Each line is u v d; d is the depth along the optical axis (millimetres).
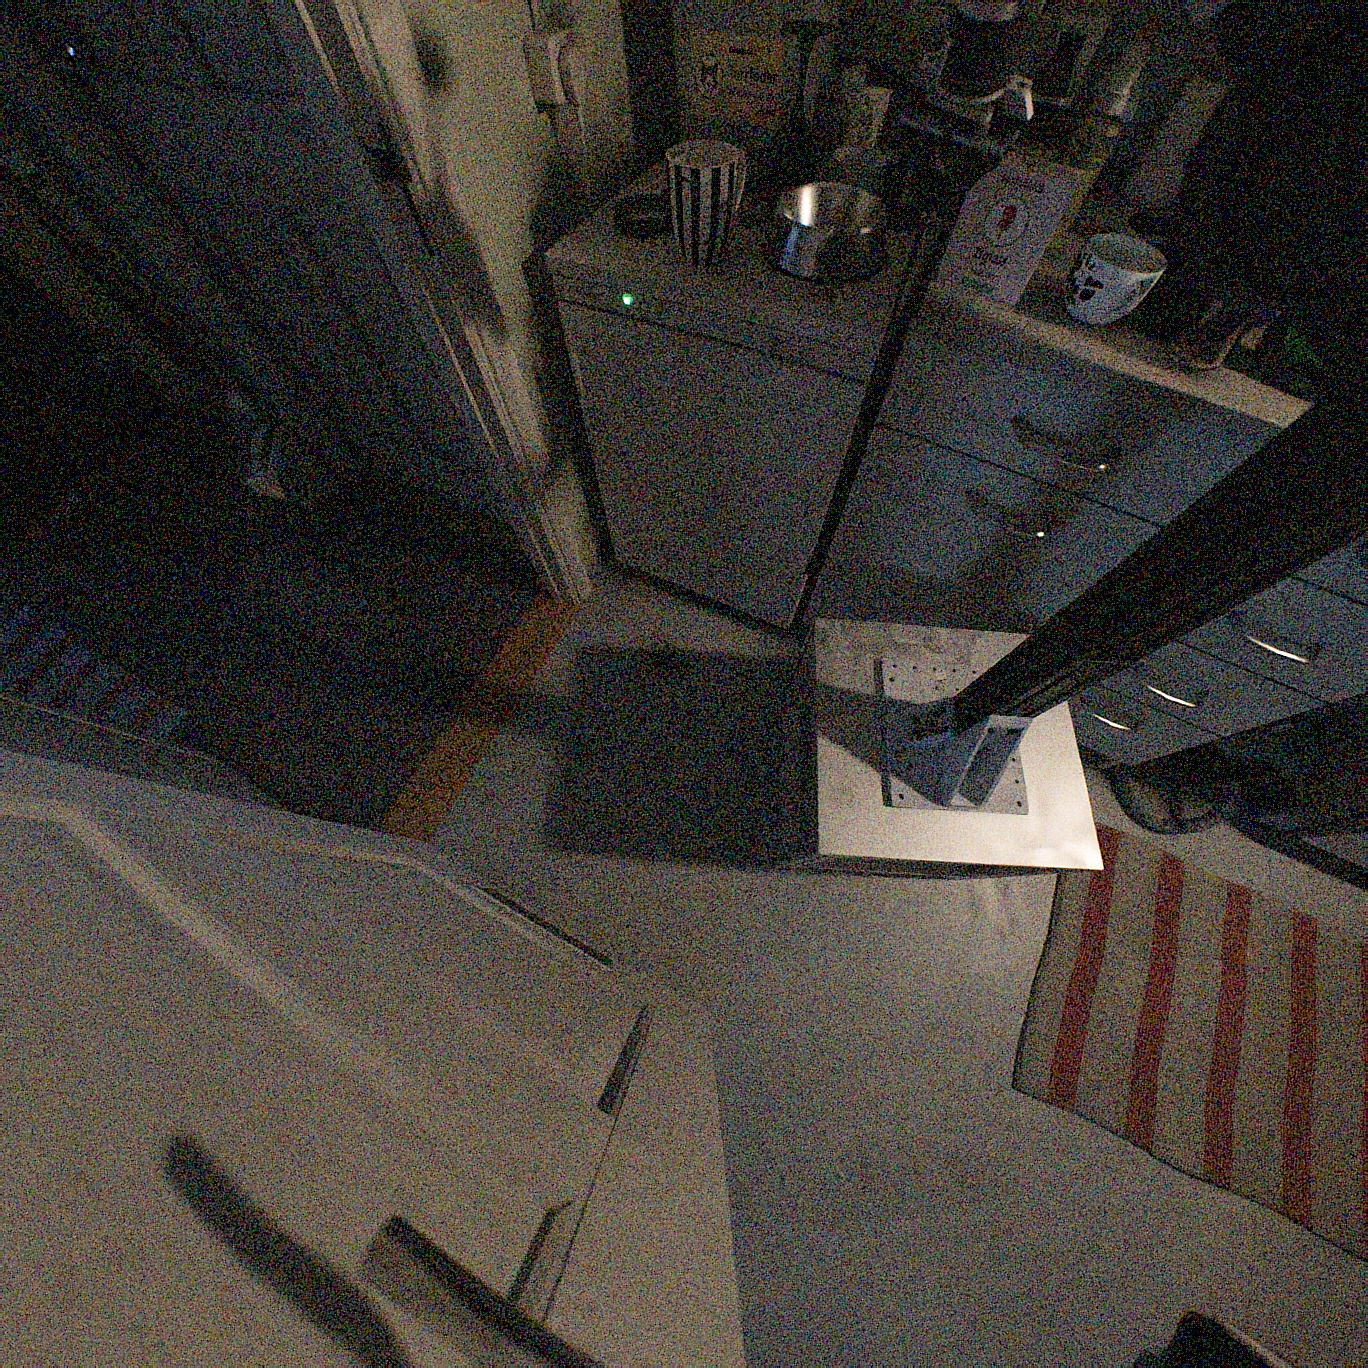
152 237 968
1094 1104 922
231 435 1809
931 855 704
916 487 782
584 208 807
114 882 347
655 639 1393
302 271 973
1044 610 864
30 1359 115
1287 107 149
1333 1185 847
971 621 979
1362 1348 753
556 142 696
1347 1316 772
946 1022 1001
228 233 974
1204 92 562
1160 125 624
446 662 1374
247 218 915
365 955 452
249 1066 257
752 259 690
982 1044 982
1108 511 660
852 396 693
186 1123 205
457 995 490
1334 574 575
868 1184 889
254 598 1480
